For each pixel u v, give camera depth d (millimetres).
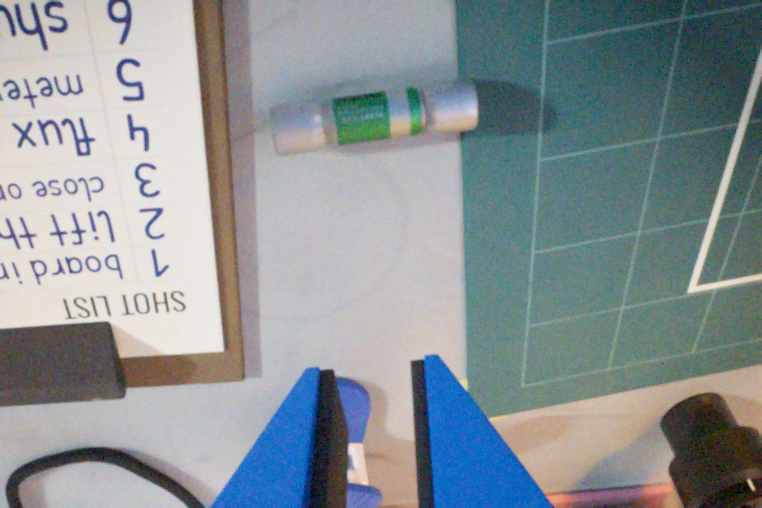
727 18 158
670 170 194
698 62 167
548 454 320
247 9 153
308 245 211
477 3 153
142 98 163
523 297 232
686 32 160
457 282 229
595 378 272
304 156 186
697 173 195
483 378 266
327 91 171
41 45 150
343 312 236
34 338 222
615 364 266
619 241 215
